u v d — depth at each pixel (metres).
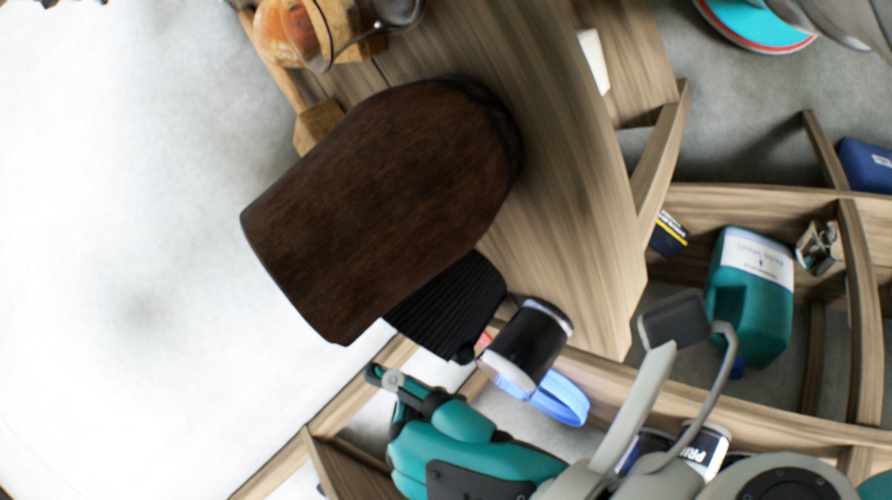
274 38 0.238
